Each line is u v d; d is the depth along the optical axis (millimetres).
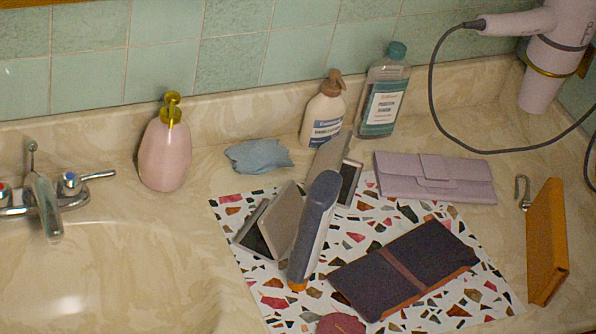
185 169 1513
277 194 1458
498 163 1685
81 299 1504
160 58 1481
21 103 1446
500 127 1759
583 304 1470
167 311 1485
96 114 1497
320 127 1614
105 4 1383
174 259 1480
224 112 1582
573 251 1550
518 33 1478
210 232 1482
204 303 1435
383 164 1609
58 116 1482
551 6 1493
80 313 1498
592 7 1464
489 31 1454
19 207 1447
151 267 1498
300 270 1354
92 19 1392
